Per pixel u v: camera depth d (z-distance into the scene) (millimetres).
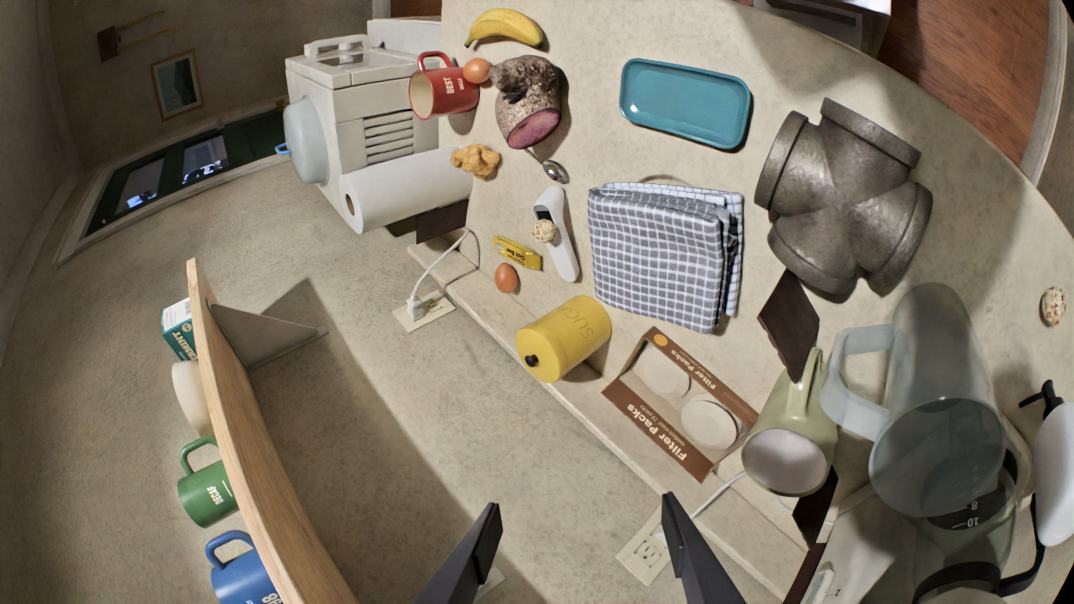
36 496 248
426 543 437
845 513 288
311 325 697
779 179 230
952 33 299
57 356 487
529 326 534
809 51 216
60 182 1028
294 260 836
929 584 100
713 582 68
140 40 1125
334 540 418
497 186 649
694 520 450
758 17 235
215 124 1618
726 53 279
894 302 234
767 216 322
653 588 401
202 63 1541
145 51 1210
